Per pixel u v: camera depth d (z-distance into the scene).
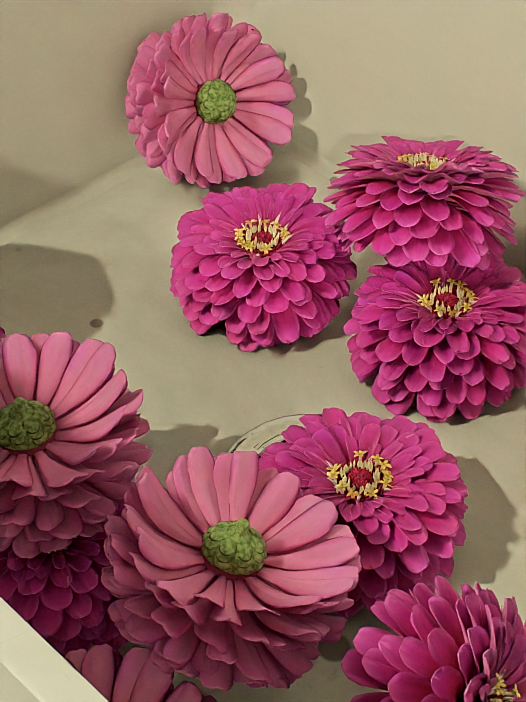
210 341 0.759
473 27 0.745
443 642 0.509
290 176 0.869
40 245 0.816
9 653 0.241
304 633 0.522
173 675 0.552
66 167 0.834
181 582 0.536
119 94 0.838
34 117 0.800
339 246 0.754
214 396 0.729
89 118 0.830
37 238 0.821
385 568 0.606
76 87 0.812
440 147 0.744
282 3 0.842
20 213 0.825
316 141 0.873
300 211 0.764
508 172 0.711
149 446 0.703
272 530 0.574
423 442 0.648
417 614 0.521
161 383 0.735
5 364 0.613
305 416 0.660
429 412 0.715
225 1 0.859
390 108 0.815
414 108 0.801
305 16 0.833
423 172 0.702
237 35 0.826
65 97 0.809
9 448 0.584
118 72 0.829
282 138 0.846
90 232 0.826
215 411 0.721
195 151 0.829
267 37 0.865
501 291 0.721
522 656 0.542
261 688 0.602
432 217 0.686
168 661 0.525
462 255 0.701
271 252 0.752
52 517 0.569
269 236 0.757
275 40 0.861
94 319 0.771
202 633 0.523
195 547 0.559
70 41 0.793
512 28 0.727
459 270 0.734
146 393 0.730
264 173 0.870
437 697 0.500
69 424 0.594
